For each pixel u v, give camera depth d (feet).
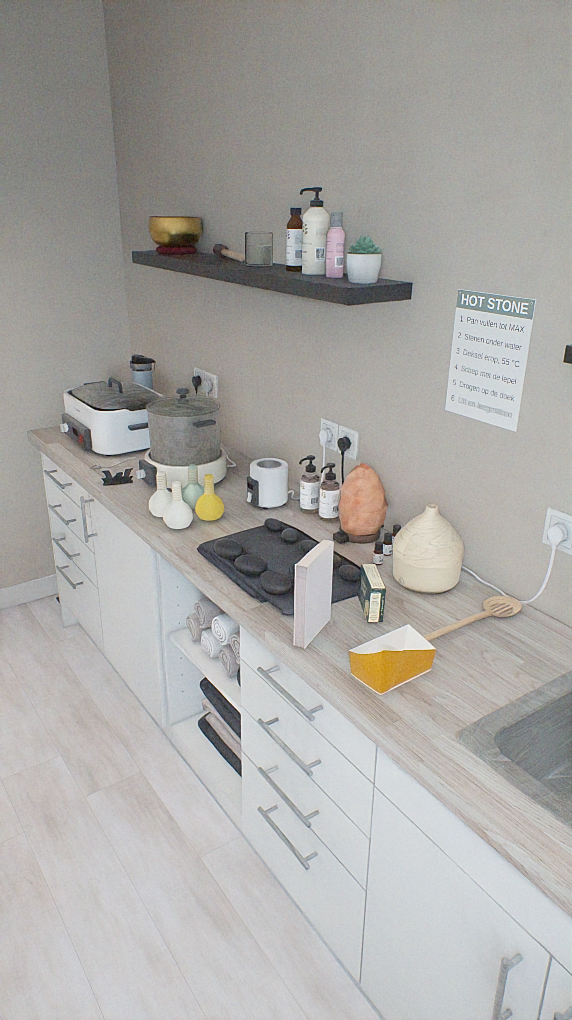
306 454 7.476
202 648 7.034
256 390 8.012
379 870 4.730
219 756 7.288
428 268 5.575
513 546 5.472
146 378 9.469
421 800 4.187
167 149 8.481
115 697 8.975
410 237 5.660
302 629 4.809
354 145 5.953
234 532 6.511
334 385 6.843
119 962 5.946
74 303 9.979
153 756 8.051
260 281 6.328
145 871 6.713
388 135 5.628
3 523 10.437
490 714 4.254
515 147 4.753
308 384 7.183
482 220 5.078
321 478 7.173
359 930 5.120
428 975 4.523
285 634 5.015
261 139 6.962
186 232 7.837
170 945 6.075
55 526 9.565
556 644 4.947
